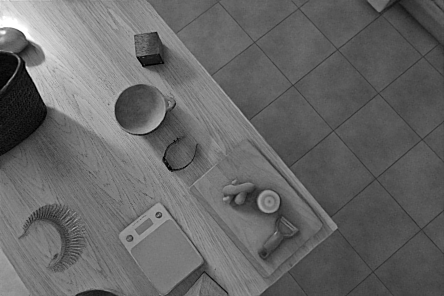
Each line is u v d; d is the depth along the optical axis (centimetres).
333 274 153.3
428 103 165.2
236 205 84.6
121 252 85.6
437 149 161.2
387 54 170.3
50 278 85.2
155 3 180.1
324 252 155.1
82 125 91.8
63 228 85.6
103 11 97.4
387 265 153.1
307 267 154.3
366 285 152.0
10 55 72.9
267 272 81.6
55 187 89.1
